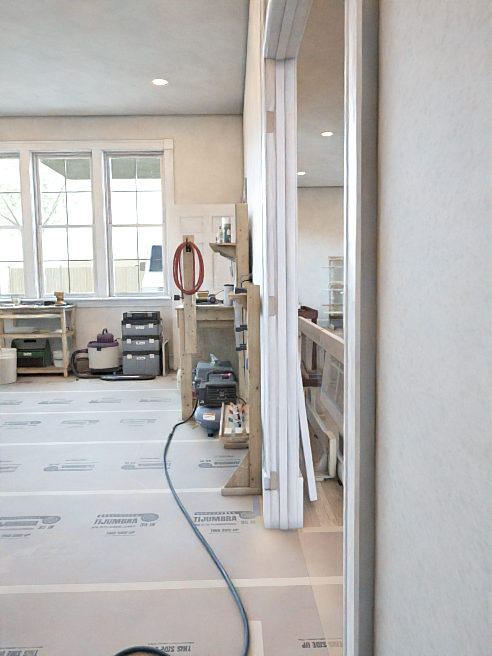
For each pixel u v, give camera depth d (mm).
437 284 370
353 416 552
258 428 2577
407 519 444
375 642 556
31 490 2709
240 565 1969
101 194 6131
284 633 1588
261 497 2579
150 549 2096
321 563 1974
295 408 2204
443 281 359
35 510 2471
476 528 316
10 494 2662
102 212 6150
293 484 2235
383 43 489
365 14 503
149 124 6082
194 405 4043
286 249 2141
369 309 530
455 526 346
